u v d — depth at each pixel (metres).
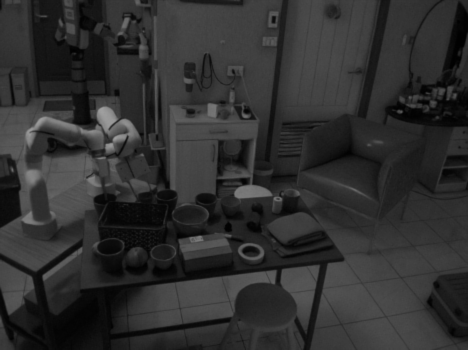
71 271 2.431
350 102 3.974
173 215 1.962
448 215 3.772
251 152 3.475
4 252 1.923
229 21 3.271
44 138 1.873
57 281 2.352
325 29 3.598
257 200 2.310
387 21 3.607
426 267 3.117
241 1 3.208
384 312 2.695
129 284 1.695
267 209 2.240
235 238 1.981
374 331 2.553
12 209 2.870
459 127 3.799
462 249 3.341
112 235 1.941
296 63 3.667
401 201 3.922
